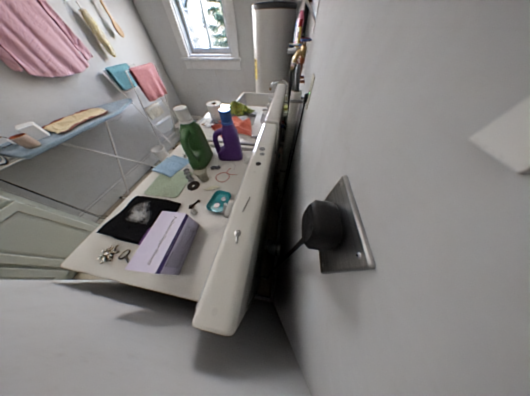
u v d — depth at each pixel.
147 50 1.786
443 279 0.063
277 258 1.077
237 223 0.304
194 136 0.583
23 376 0.128
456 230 0.061
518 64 0.050
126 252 0.430
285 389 0.181
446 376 0.058
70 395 0.121
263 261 1.212
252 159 0.448
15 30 0.895
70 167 1.264
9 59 0.887
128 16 1.538
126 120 1.658
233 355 0.232
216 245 0.440
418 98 0.088
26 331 0.186
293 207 0.587
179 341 0.240
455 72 0.069
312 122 0.423
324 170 0.252
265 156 0.457
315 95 0.433
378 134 0.121
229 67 1.898
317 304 0.202
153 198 0.534
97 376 0.144
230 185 0.604
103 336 0.210
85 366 0.153
